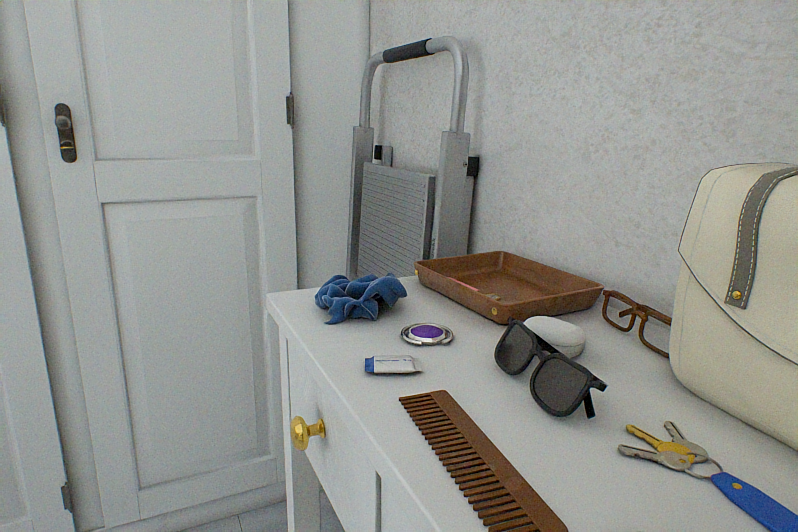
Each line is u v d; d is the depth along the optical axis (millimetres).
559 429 393
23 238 1047
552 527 293
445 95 986
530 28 761
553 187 751
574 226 721
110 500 1247
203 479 1335
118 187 1096
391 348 526
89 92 1041
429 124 1050
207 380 1278
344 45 1244
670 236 590
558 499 320
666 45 571
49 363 1141
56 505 1198
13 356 1089
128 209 1120
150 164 1111
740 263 391
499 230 876
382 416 406
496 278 748
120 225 1118
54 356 1141
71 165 1051
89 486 1240
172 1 1058
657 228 604
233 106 1154
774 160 486
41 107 1008
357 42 1255
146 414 1237
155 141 1106
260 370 1335
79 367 1168
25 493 1165
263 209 1235
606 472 345
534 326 520
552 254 766
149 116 1090
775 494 327
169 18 1063
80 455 1214
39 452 1155
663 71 578
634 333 574
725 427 399
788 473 347
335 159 1302
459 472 339
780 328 369
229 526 1375
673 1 559
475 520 302
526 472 344
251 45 1142
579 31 679
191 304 1218
